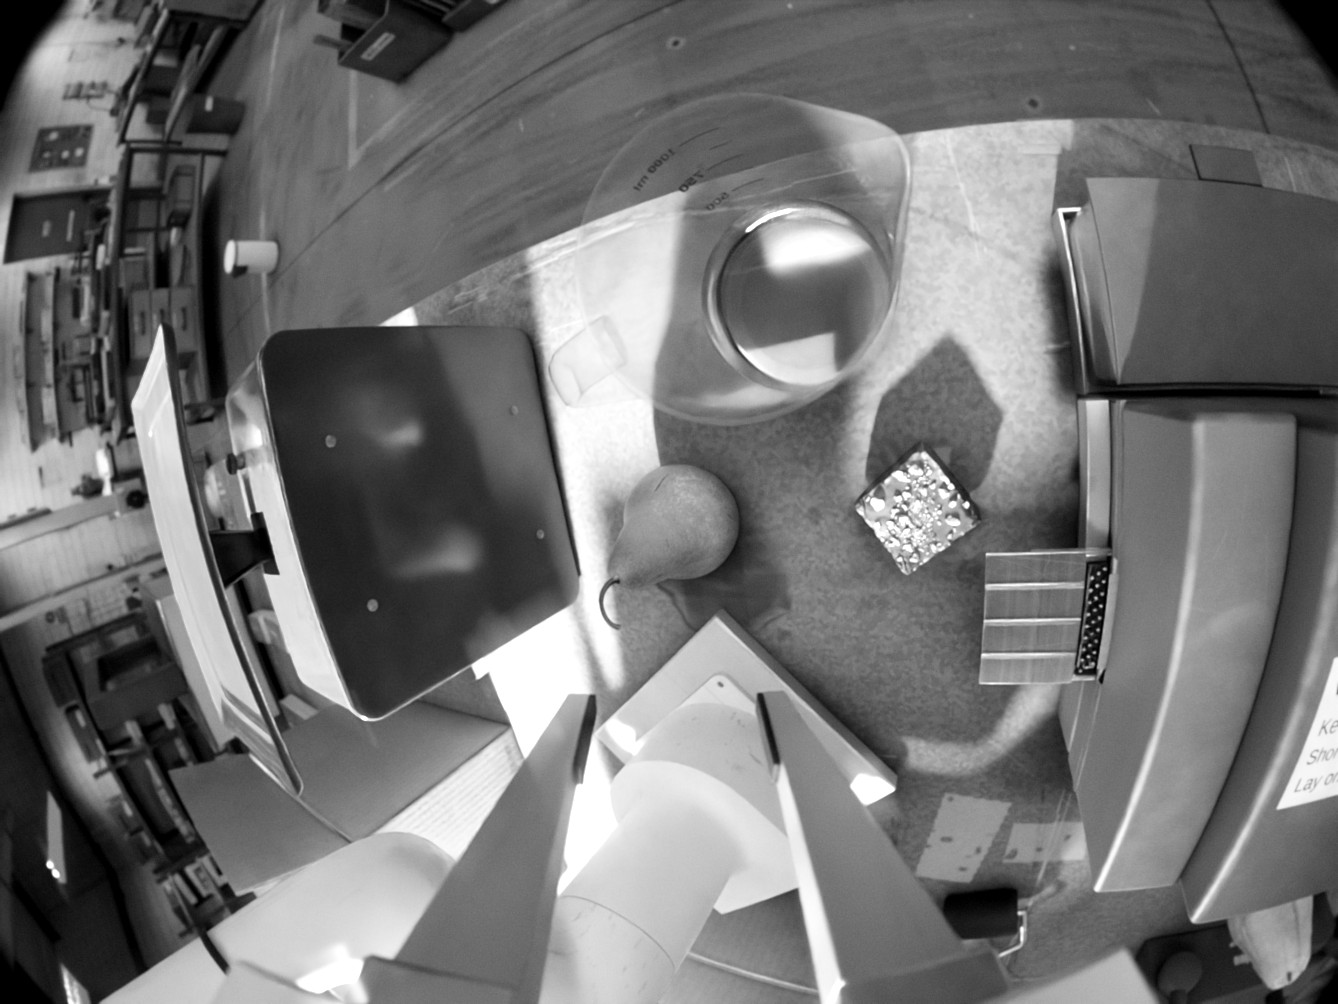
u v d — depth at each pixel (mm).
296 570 232
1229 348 135
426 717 558
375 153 1581
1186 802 119
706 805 294
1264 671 100
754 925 352
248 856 288
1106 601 190
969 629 289
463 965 66
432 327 298
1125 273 152
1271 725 90
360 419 256
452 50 1300
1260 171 125
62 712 2591
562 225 1308
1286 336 116
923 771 325
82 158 2225
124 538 3476
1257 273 116
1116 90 608
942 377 262
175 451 186
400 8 1071
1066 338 223
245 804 369
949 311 250
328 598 236
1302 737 76
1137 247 146
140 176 3008
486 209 1408
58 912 1688
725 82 1001
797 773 118
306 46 1676
